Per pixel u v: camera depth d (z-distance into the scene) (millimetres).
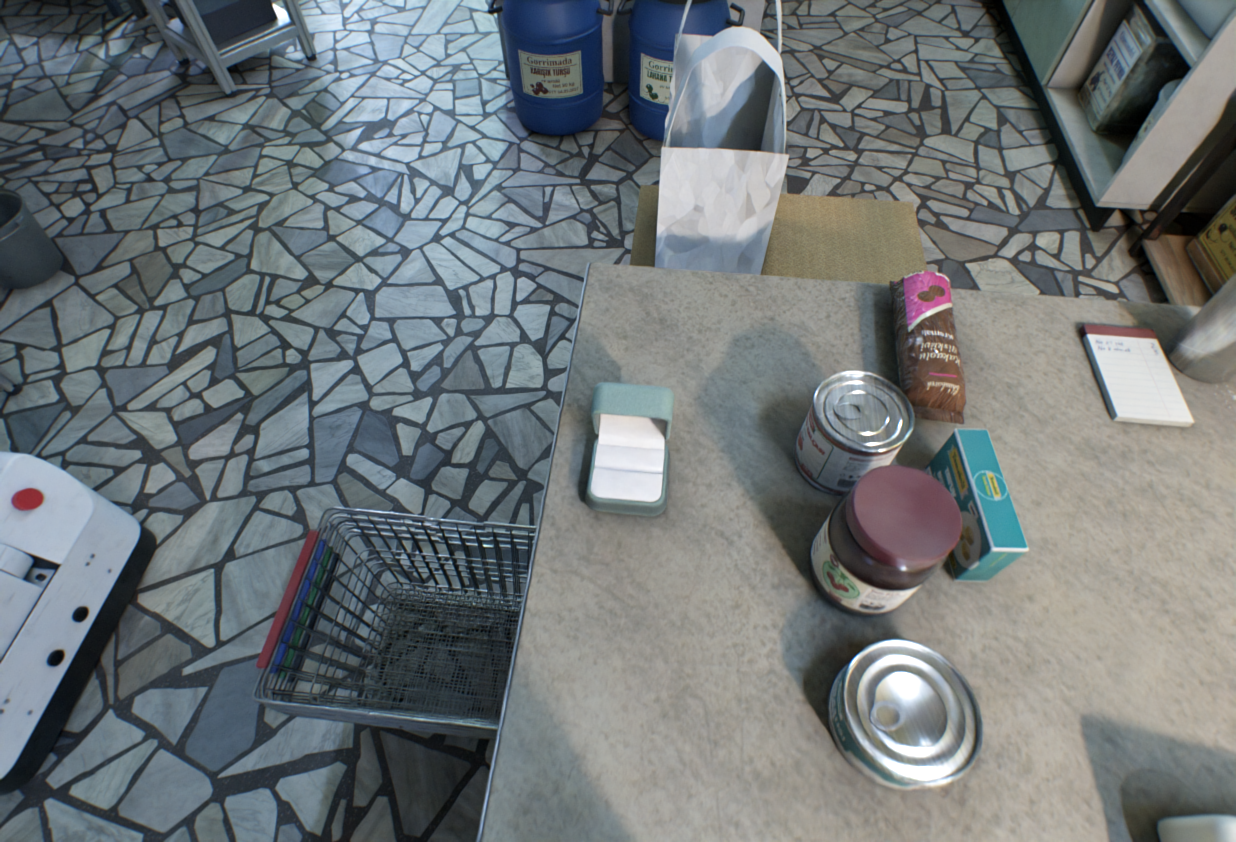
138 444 1616
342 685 1192
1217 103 1665
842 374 507
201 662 1327
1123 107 2036
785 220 1133
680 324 630
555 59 2077
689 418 570
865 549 401
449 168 2218
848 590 440
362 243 2014
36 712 1162
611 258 1973
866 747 396
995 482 464
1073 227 2042
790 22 2758
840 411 491
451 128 2346
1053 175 2186
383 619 1374
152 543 1406
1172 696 443
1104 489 530
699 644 464
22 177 2201
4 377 1667
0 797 1197
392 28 2743
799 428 564
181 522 1500
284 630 1029
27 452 1604
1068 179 2172
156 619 1377
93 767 1224
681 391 586
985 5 2834
